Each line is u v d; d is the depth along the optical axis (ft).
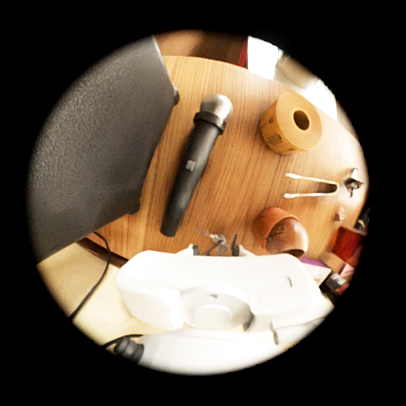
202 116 0.417
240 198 0.633
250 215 0.649
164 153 0.609
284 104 0.357
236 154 0.583
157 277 0.320
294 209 0.618
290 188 0.594
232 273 0.320
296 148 0.408
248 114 0.526
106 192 0.335
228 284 0.285
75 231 0.240
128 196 0.487
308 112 0.347
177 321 0.236
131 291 0.227
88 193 0.259
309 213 0.614
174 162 0.617
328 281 0.601
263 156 0.571
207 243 0.708
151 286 0.237
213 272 0.333
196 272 0.338
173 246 0.732
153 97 0.327
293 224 0.424
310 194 0.555
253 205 0.635
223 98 0.388
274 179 0.593
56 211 0.170
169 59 0.462
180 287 0.283
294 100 0.344
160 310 0.219
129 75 0.189
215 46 2.346
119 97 0.209
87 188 0.249
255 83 0.471
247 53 0.733
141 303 0.228
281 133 0.399
